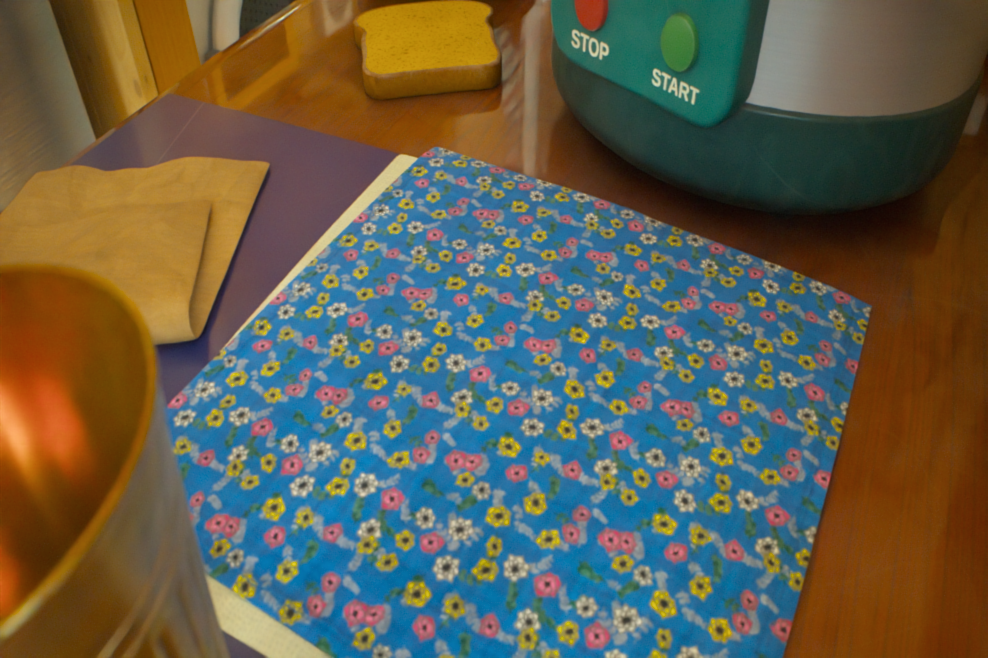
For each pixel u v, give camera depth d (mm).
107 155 428
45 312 131
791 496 278
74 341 133
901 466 291
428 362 316
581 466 285
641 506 274
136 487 101
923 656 243
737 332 331
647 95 351
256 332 328
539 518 271
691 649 241
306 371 313
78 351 134
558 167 415
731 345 326
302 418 297
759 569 259
